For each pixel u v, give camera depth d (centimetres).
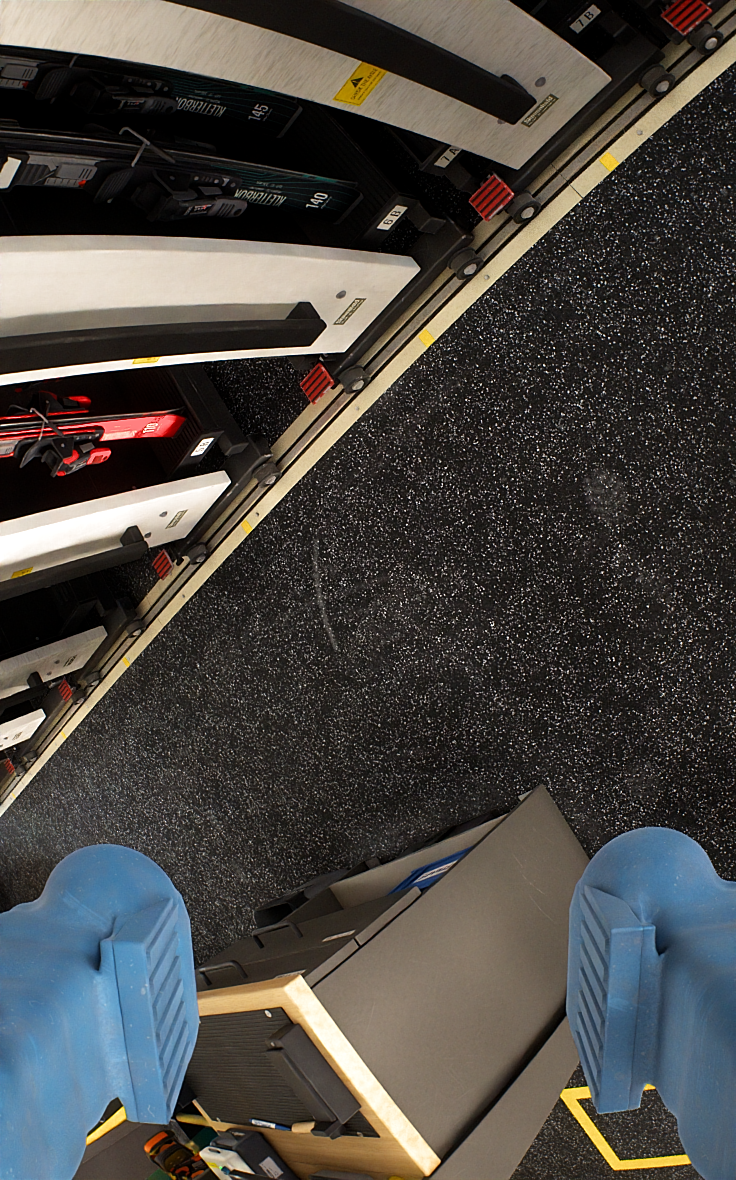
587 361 136.6
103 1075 11.1
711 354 121.9
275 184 124.2
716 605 132.9
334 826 211.2
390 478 170.7
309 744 208.5
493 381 149.6
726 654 133.7
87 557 164.4
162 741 253.5
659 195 118.8
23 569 160.9
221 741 232.7
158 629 237.8
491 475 155.4
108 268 93.5
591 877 14.5
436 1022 119.2
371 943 120.7
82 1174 345.9
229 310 120.1
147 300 105.1
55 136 91.1
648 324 127.5
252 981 125.4
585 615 150.2
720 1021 8.6
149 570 233.4
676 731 143.4
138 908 13.7
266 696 214.2
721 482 126.9
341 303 138.3
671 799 147.1
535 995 134.3
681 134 112.4
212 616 219.9
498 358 147.6
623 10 109.4
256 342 121.8
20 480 165.7
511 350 145.4
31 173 91.5
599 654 150.3
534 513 151.7
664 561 137.4
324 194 133.6
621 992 11.5
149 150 103.6
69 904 13.5
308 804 215.4
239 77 74.3
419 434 163.3
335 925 136.2
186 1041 14.2
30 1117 7.7
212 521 202.7
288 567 196.5
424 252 142.5
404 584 175.7
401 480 169.1
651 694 145.1
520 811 157.2
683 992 10.3
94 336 95.8
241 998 115.6
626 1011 11.4
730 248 114.1
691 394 126.2
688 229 117.6
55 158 91.4
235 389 192.7
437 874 157.4
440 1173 101.4
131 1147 373.9
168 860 274.4
